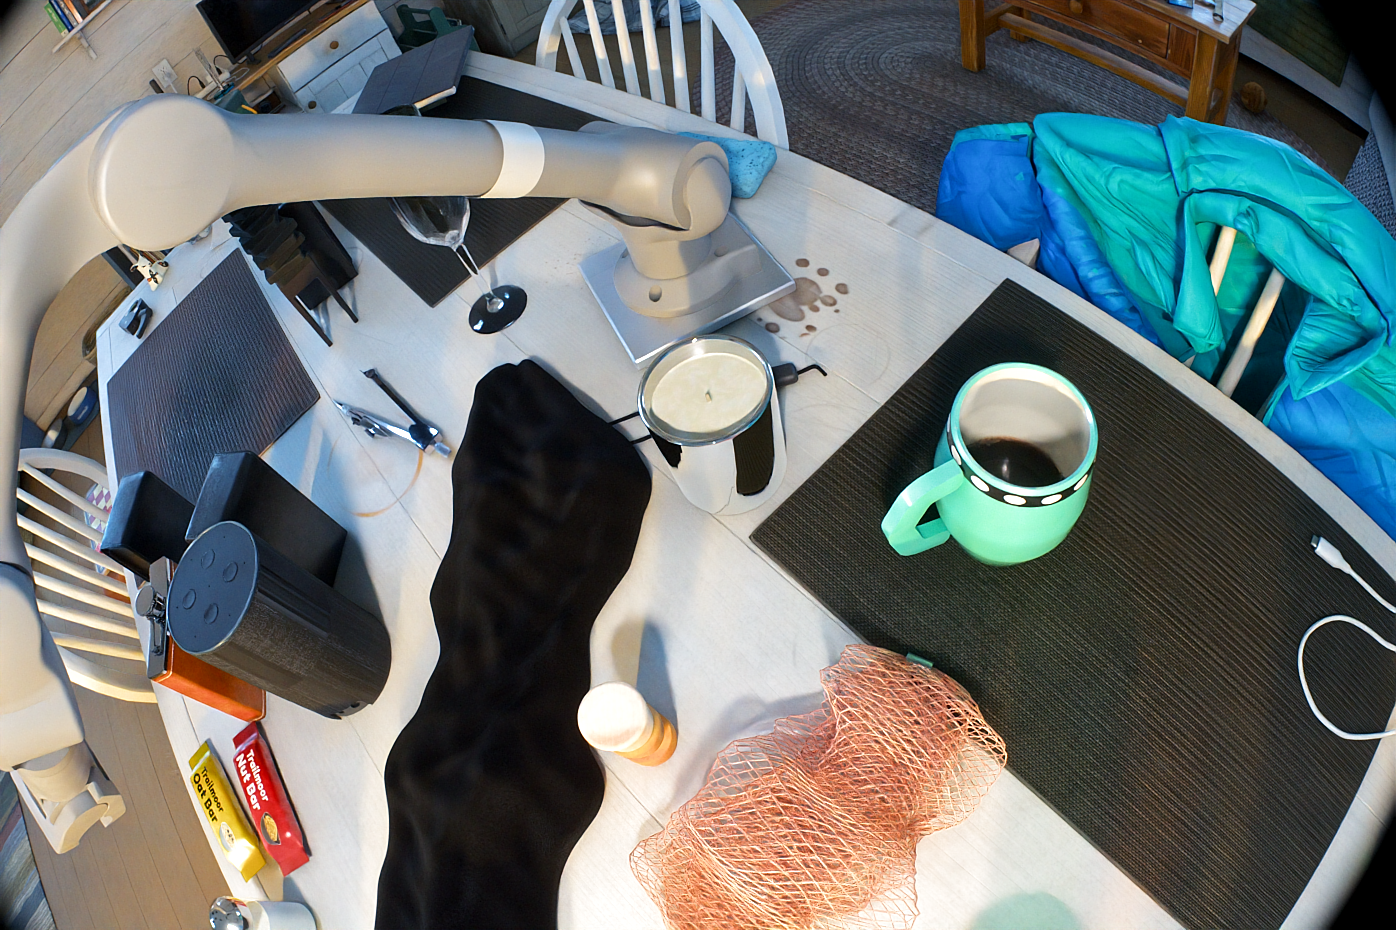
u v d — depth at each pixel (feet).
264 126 0.837
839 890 1.121
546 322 2.016
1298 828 0.848
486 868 1.212
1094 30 4.549
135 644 5.136
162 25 6.114
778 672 1.367
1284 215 1.125
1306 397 1.234
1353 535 1.085
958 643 1.293
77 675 1.945
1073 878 0.999
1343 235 0.986
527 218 2.296
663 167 1.494
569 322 1.991
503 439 1.719
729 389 1.422
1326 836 0.805
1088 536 1.315
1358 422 1.095
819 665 1.353
